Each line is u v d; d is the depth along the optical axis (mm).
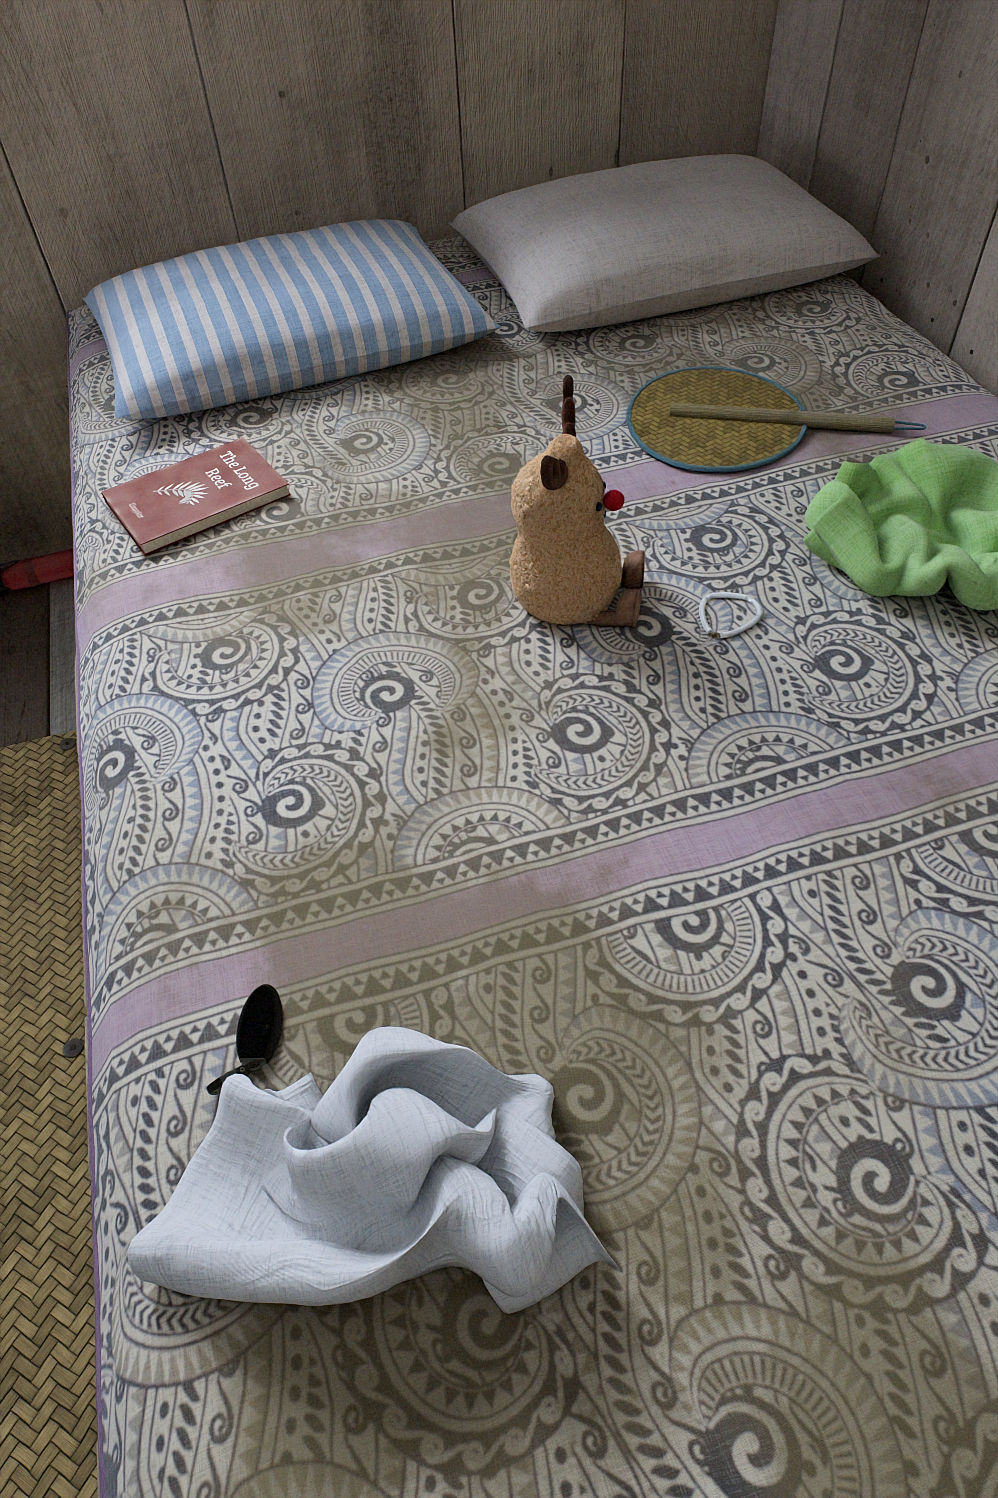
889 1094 711
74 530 1250
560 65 1625
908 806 878
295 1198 650
